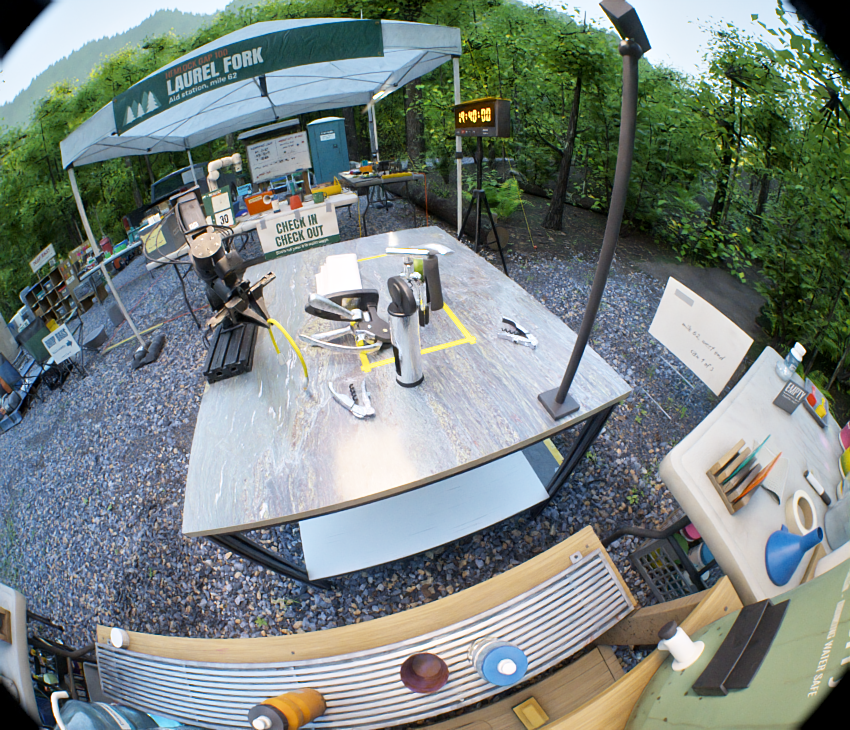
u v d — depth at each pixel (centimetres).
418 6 403.2
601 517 97.4
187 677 28.7
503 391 54.7
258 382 60.0
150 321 250.7
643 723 9.6
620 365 160.3
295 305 83.2
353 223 401.8
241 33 119.8
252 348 67.0
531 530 98.7
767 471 22.9
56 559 59.1
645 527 89.9
